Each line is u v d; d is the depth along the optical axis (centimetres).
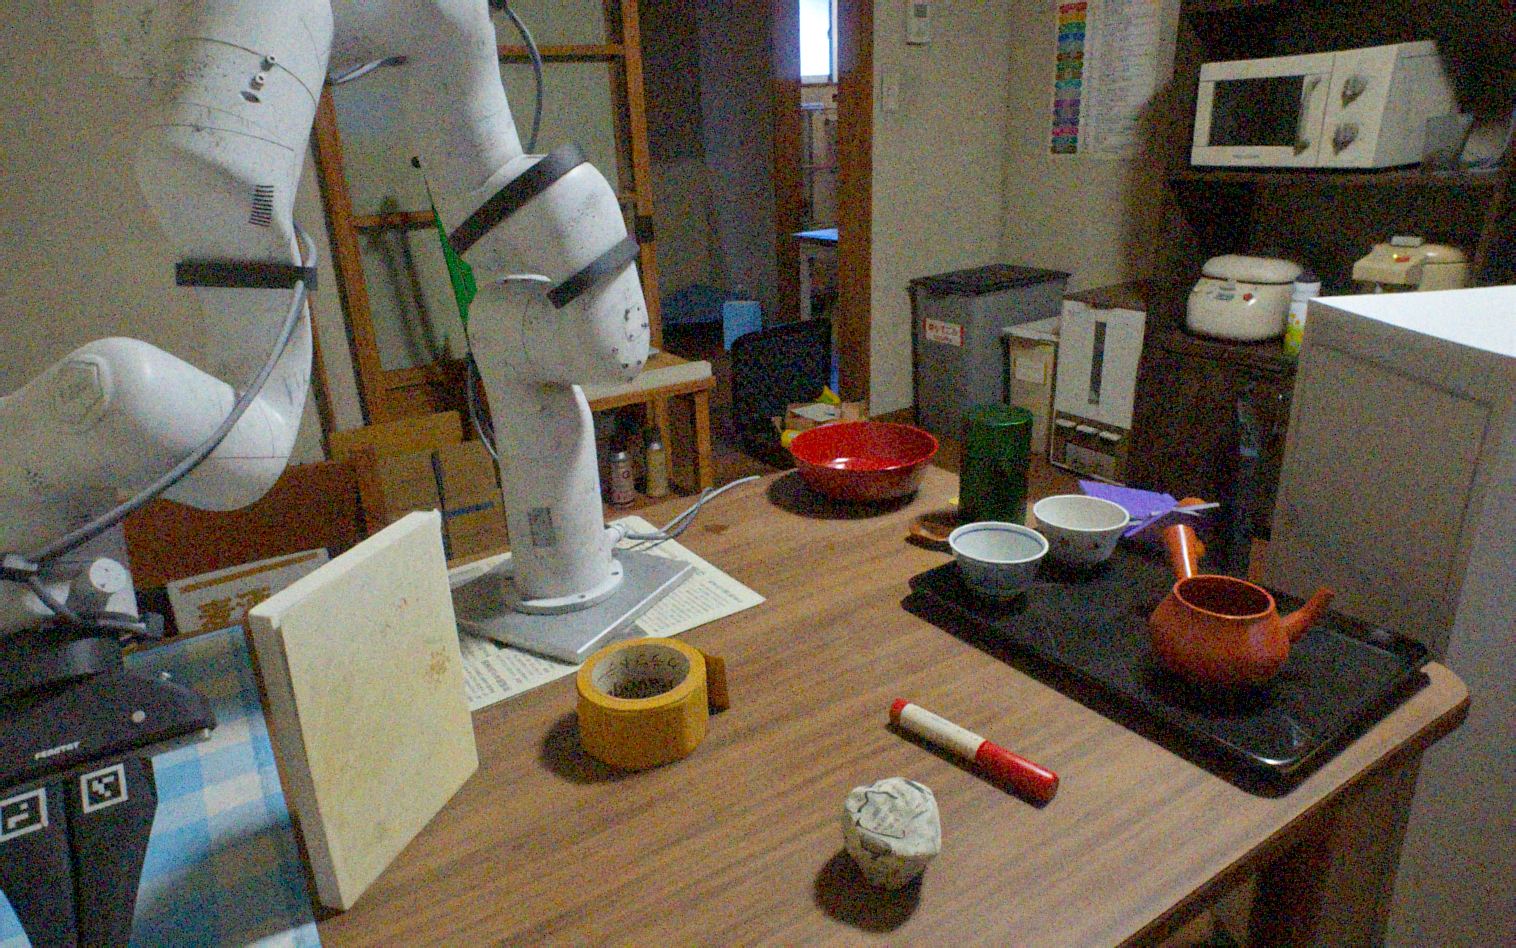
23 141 214.0
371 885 61.7
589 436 90.4
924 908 57.9
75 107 216.8
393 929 58.2
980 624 85.3
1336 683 76.7
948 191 361.5
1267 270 260.5
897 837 56.9
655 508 119.6
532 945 56.6
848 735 74.1
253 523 118.6
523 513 89.9
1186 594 81.0
